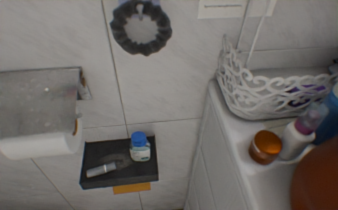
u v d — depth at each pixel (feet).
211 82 1.474
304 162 0.864
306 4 1.212
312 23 1.305
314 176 0.787
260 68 1.512
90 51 1.250
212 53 1.369
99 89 1.460
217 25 1.235
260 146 1.019
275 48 1.404
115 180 1.632
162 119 1.772
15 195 2.368
